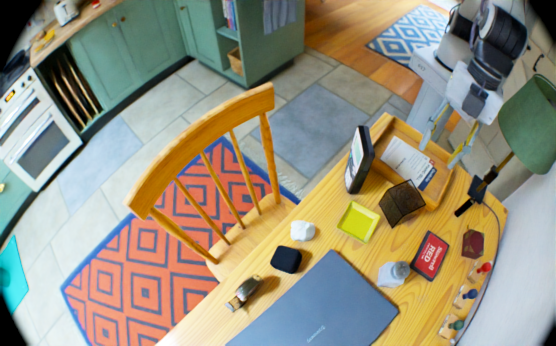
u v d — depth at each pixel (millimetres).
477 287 562
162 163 548
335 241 644
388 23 2555
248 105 648
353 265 614
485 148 1359
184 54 2010
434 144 733
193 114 1846
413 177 717
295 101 1886
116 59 1539
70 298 1179
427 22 2673
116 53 1506
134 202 505
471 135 407
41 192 1552
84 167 1651
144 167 1636
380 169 712
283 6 1412
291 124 1781
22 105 1009
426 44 2370
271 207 1002
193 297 1252
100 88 1566
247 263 620
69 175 1620
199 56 1939
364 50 2232
